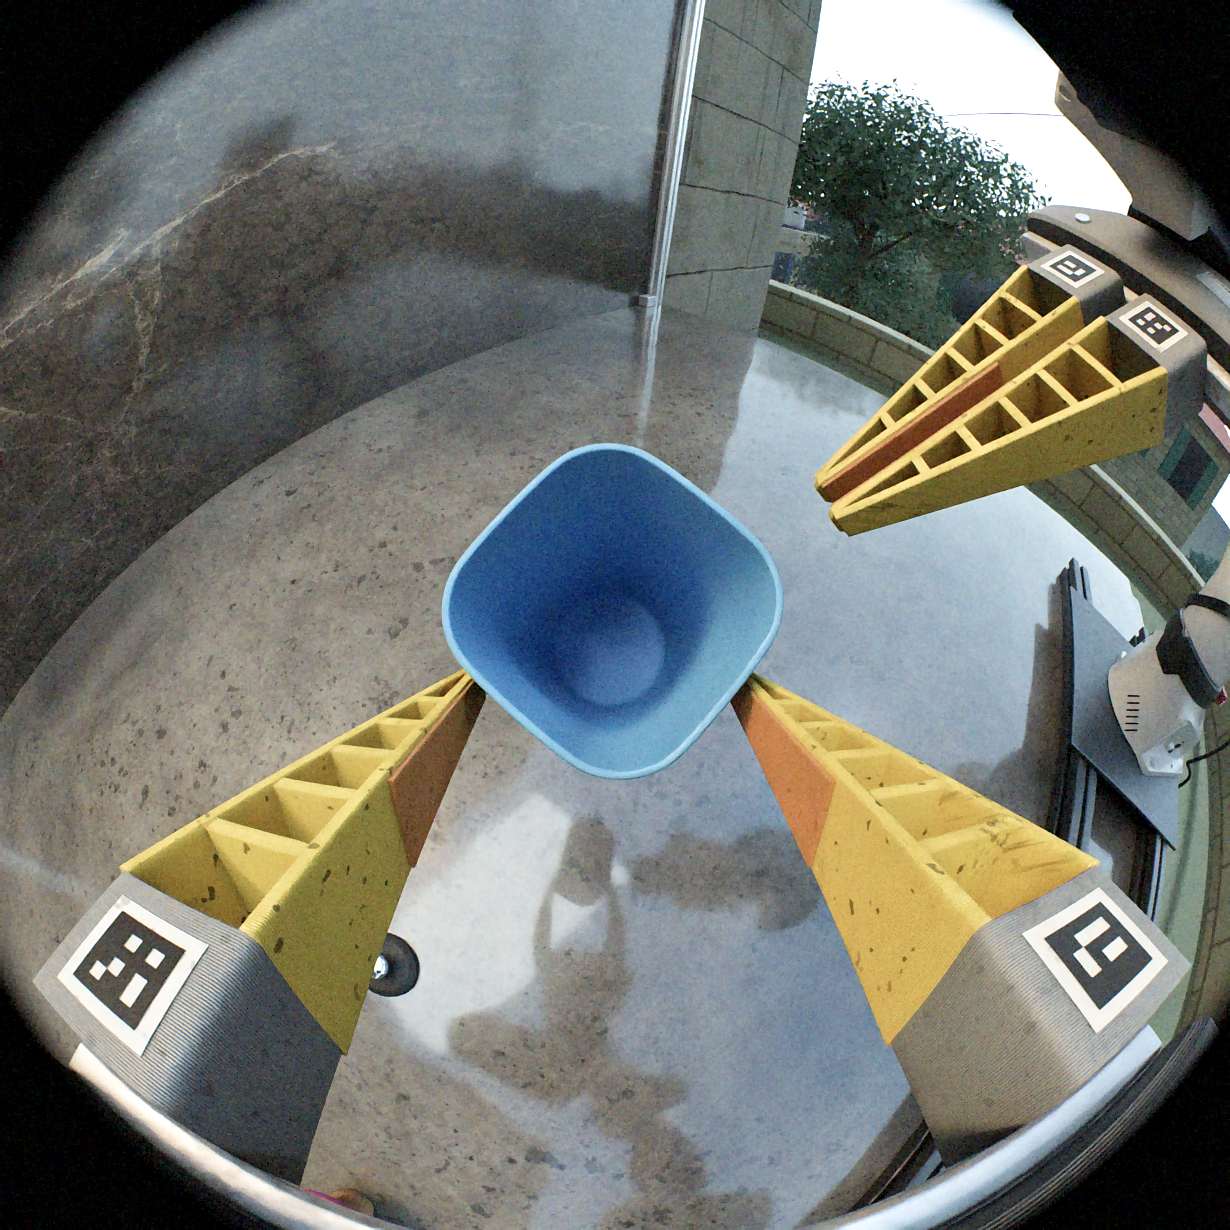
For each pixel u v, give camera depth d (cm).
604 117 53.3
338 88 22.2
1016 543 58.7
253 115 17.3
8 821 15.0
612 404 65.7
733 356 83.3
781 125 88.7
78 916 15.2
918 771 6.4
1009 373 8.1
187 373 35.9
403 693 36.1
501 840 30.3
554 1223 11.8
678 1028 23.2
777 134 91.3
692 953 26.5
